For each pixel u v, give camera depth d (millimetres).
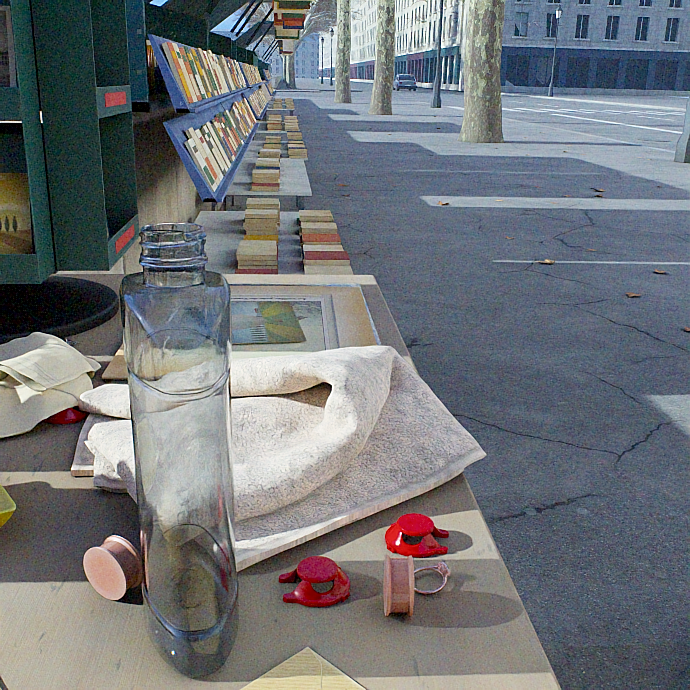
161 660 348
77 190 720
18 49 637
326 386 530
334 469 460
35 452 534
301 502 464
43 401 571
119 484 484
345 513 452
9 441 549
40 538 436
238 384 516
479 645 362
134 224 873
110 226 896
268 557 425
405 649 358
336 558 425
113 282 969
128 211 892
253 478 442
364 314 842
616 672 1398
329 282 993
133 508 469
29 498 477
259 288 934
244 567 414
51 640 358
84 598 388
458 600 393
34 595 389
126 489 484
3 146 701
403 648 359
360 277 1021
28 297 797
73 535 440
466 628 373
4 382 586
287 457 457
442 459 507
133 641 359
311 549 433
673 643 1474
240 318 815
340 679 338
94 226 732
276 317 821
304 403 512
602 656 1437
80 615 375
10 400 579
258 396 519
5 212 711
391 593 367
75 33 676
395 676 342
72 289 849
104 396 582
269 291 923
